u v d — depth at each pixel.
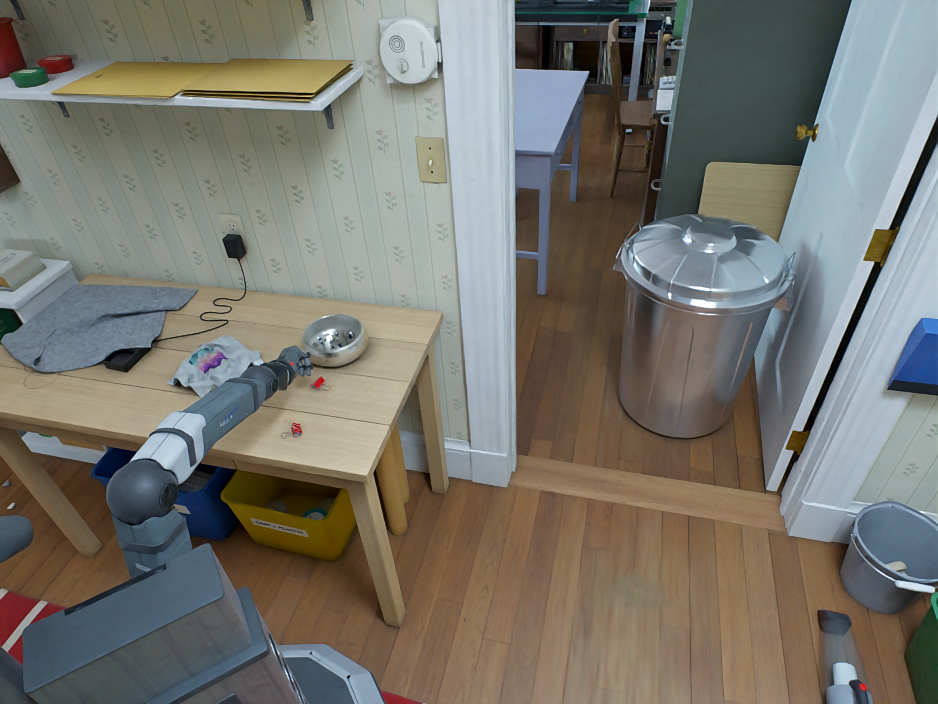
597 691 1.700
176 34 1.476
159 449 1.000
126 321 1.822
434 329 1.725
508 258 1.690
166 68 1.464
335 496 2.221
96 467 2.014
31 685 0.745
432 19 1.316
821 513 1.928
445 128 1.461
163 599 0.821
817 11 2.181
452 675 1.752
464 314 1.779
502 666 1.764
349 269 1.804
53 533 2.187
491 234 1.595
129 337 1.717
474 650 1.802
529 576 1.969
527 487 2.231
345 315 1.695
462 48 1.321
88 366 1.675
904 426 1.679
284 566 2.041
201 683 0.875
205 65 1.466
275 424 1.477
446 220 1.620
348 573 2.010
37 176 1.870
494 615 1.878
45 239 2.037
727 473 2.232
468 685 1.730
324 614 1.908
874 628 1.790
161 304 1.844
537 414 2.502
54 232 2.006
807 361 1.885
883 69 1.626
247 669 0.912
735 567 1.955
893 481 1.810
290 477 1.507
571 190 3.822
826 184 1.960
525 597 1.916
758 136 2.487
